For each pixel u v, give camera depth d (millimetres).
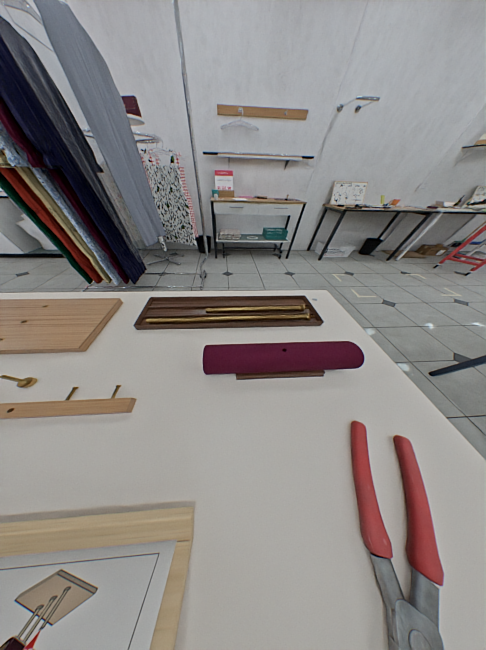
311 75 1487
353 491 147
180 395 208
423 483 145
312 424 187
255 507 139
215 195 1860
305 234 2713
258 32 1314
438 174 2136
